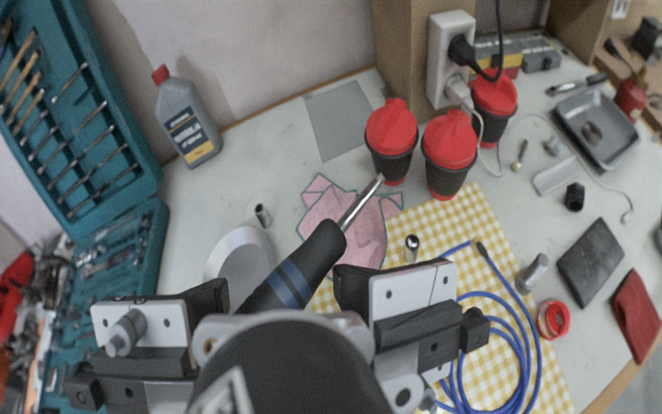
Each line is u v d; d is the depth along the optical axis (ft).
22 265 2.050
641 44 1.440
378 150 1.219
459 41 1.095
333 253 0.508
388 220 1.336
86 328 1.326
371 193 0.600
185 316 0.253
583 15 1.435
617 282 0.800
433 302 0.319
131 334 0.200
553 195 1.140
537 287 0.956
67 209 1.691
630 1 1.453
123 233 1.716
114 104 1.308
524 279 0.930
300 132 1.869
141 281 1.342
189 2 1.443
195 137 1.821
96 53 1.126
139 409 0.212
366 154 1.606
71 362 1.207
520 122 1.447
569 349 0.778
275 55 1.899
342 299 0.475
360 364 0.165
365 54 2.062
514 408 0.747
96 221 1.755
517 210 1.168
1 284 2.125
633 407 1.865
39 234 2.203
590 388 0.664
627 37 1.704
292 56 1.940
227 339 0.174
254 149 1.907
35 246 2.084
